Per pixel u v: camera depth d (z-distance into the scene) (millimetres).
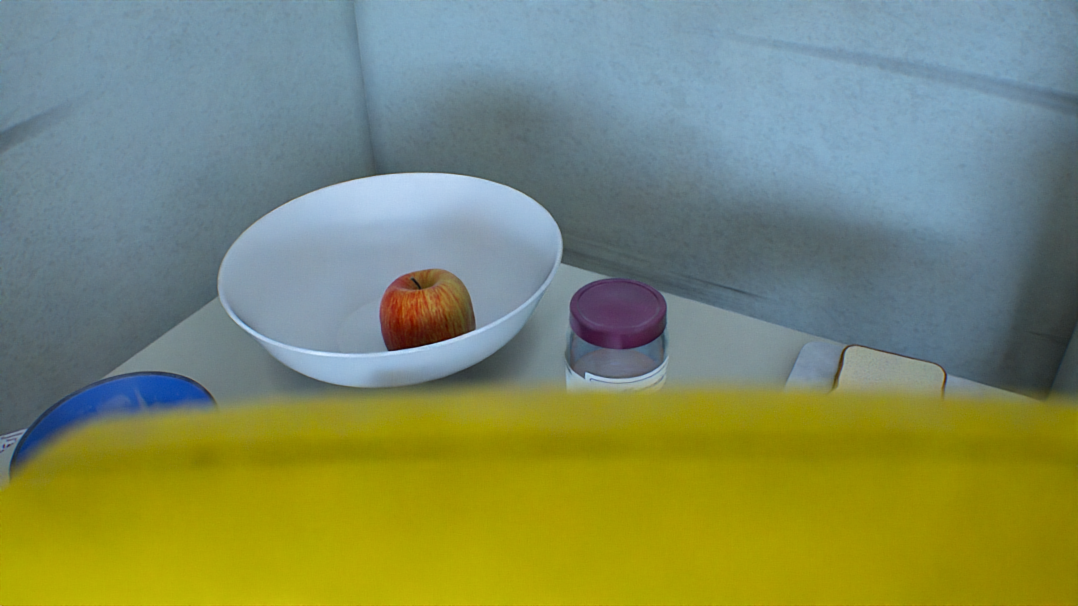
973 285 1026
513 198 786
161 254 1130
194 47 1080
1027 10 827
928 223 1019
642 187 1224
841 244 1101
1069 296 960
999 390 668
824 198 1081
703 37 1055
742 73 1053
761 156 1099
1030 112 881
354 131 1416
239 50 1149
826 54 981
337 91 1351
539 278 723
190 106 1103
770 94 1047
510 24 1195
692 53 1075
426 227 830
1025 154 908
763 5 991
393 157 1456
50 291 986
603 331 558
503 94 1266
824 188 1074
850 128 1013
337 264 805
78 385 1058
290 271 777
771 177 1107
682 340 746
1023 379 1049
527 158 1306
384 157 1467
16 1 840
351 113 1396
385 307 647
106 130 997
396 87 1370
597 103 1190
